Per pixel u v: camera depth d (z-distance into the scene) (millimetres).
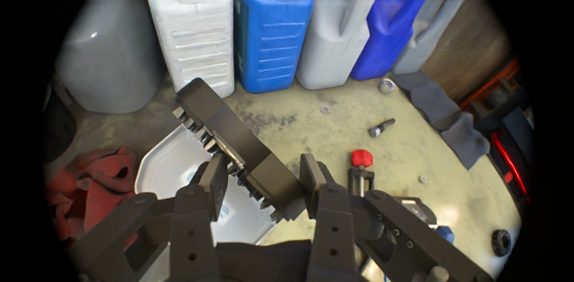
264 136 377
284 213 120
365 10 317
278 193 110
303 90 451
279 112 410
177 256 53
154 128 345
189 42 277
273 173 112
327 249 58
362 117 444
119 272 63
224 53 315
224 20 274
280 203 111
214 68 332
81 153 283
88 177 239
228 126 119
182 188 90
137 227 72
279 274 57
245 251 64
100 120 333
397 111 475
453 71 1281
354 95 473
